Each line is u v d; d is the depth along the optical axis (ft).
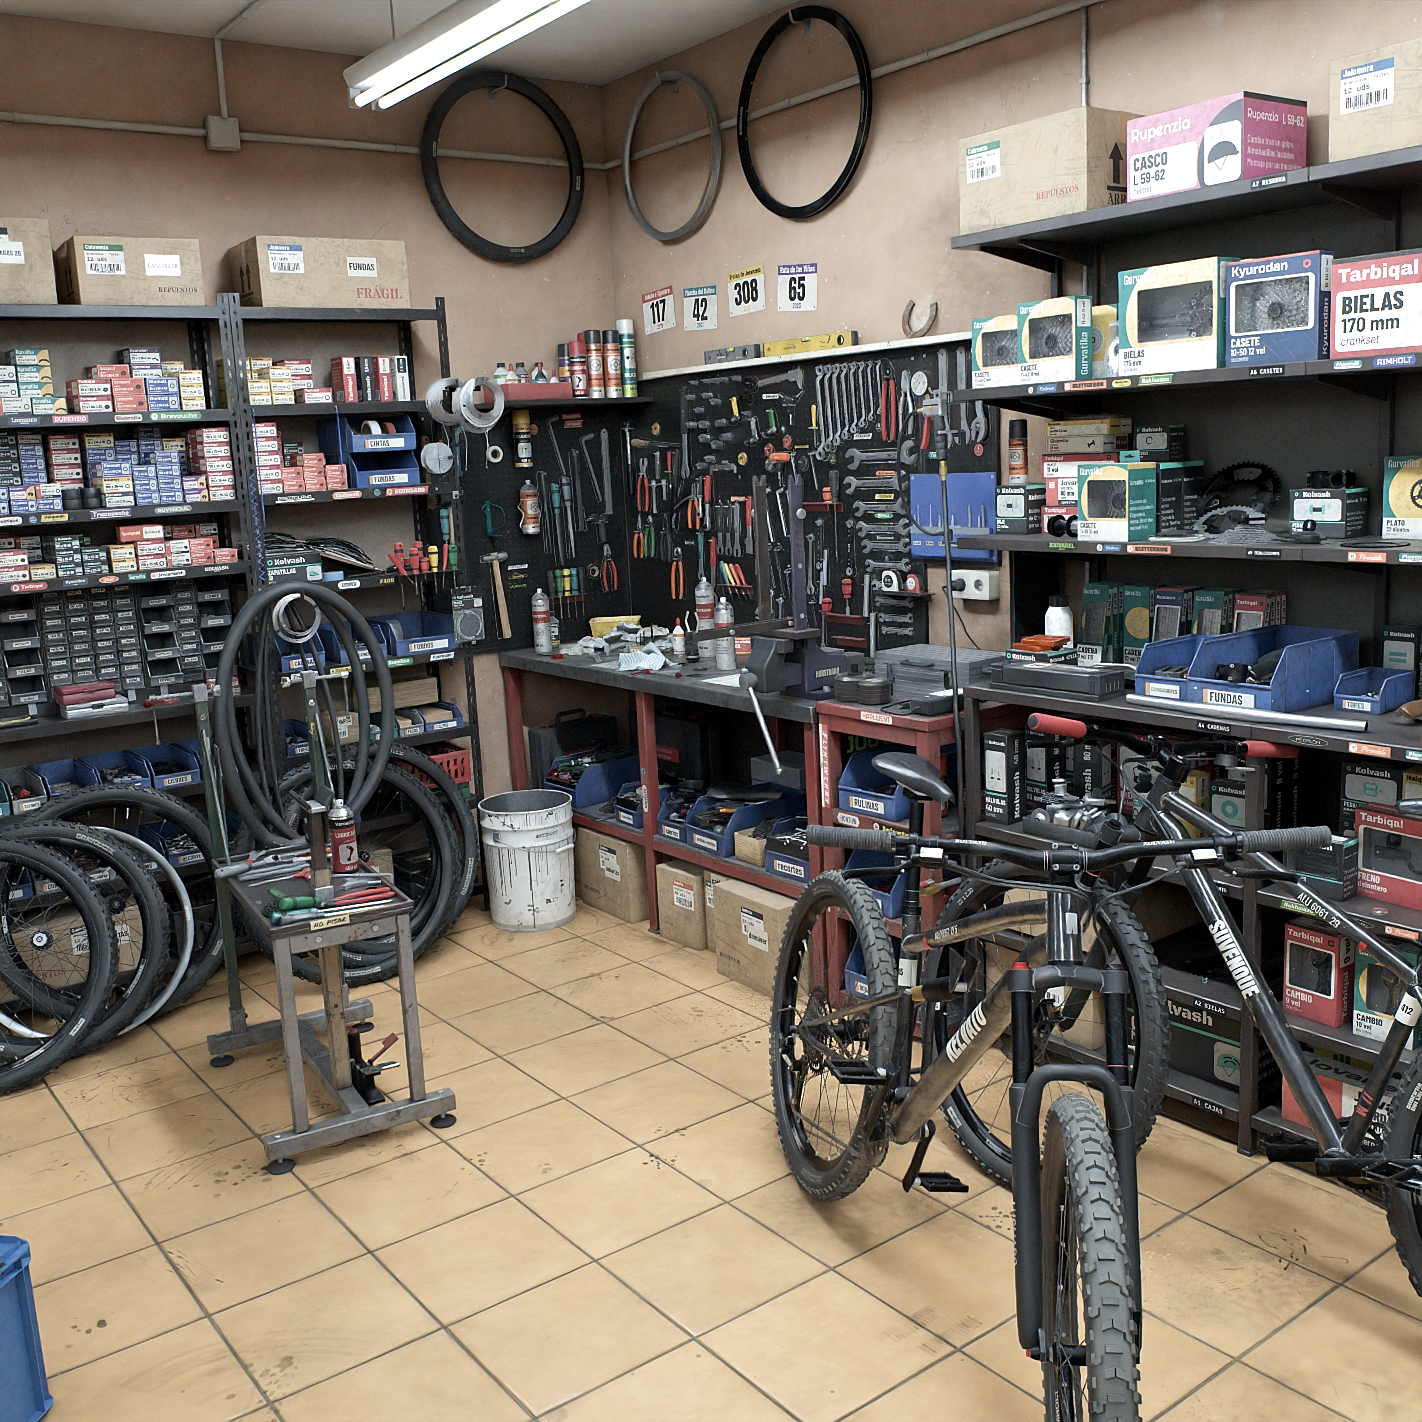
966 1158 10.510
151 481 14.119
